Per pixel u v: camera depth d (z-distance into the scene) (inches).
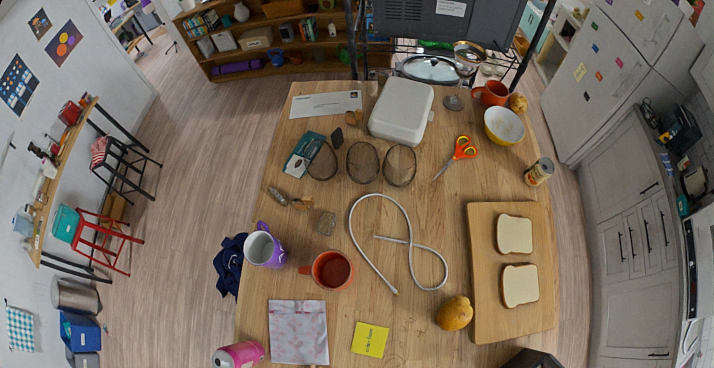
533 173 23.15
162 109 87.70
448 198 25.08
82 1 28.59
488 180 25.56
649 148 28.86
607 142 44.86
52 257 37.98
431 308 21.04
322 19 69.28
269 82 84.91
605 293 40.86
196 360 48.87
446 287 21.68
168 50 110.04
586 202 57.15
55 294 33.33
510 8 20.29
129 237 56.92
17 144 20.65
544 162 22.01
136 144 71.23
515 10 20.29
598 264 48.18
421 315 20.87
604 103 39.55
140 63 115.62
